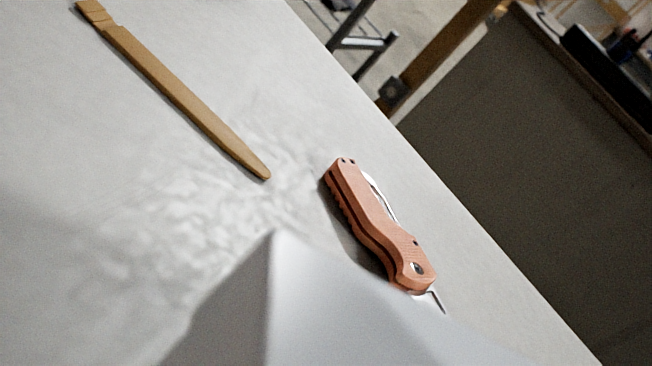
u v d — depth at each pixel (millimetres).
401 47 4142
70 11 295
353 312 102
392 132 459
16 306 180
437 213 416
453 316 339
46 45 266
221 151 299
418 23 4925
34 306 184
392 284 308
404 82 2111
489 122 1781
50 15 282
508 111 1749
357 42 2108
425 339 110
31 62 253
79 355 183
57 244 203
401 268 309
